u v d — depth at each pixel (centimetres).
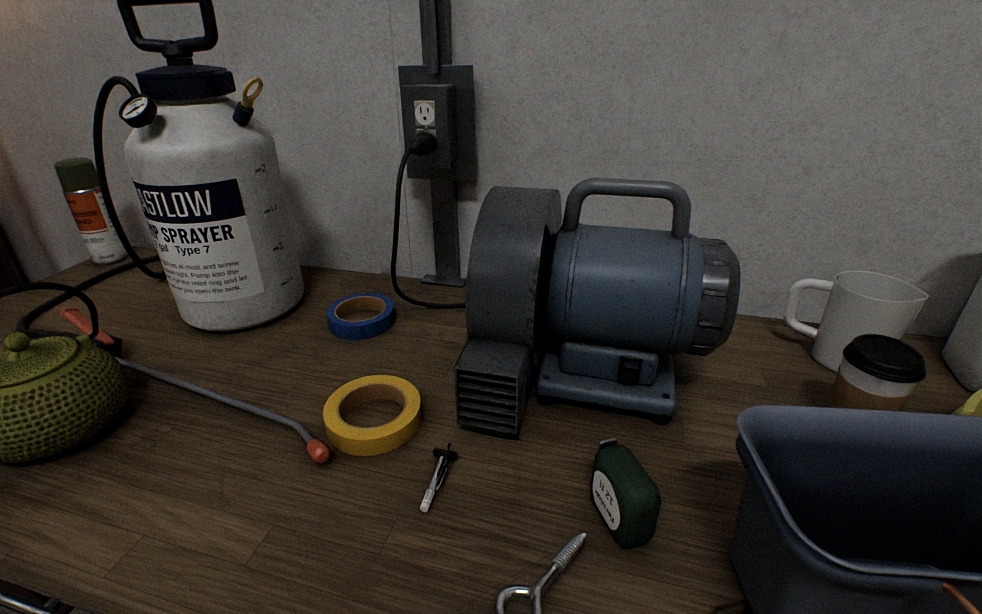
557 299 54.3
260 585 41.3
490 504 47.6
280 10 79.5
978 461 36.0
